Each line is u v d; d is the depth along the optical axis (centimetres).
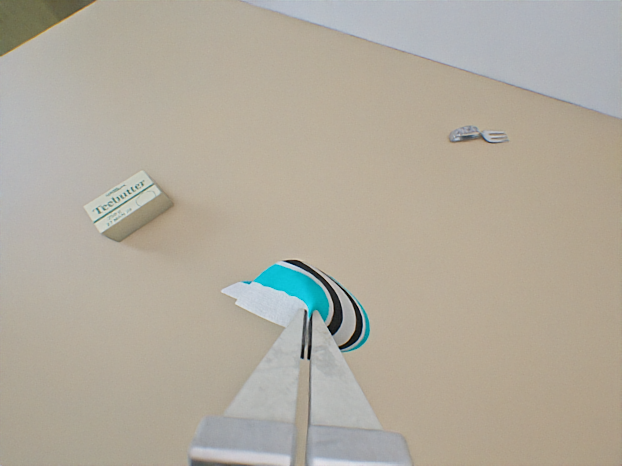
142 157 46.4
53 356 32.7
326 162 45.6
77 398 30.7
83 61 58.6
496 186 43.1
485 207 41.4
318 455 7.2
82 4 143.2
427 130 48.7
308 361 32.2
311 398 9.4
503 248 38.4
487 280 36.4
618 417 29.5
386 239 39.2
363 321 26.5
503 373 31.4
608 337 33.1
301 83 54.7
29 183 44.2
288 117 50.5
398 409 30.0
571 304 34.9
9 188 43.8
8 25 151.7
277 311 17.1
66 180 44.4
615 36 41.5
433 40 54.6
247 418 8.4
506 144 47.0
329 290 19.7
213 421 7.9
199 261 37.9
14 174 45.1
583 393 30.5
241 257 38.1
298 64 57.5
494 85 54.0
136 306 35.2
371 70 56.4
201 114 51.0
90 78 56.0
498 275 36.6
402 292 35.7
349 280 36.5
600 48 43.4
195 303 35.3
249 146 47.3
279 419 8.5
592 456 28.0
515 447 28.4
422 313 34.5
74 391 31.0
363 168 45.0
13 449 28.7
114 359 32.5
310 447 7.5
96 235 39.9
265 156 46.3
